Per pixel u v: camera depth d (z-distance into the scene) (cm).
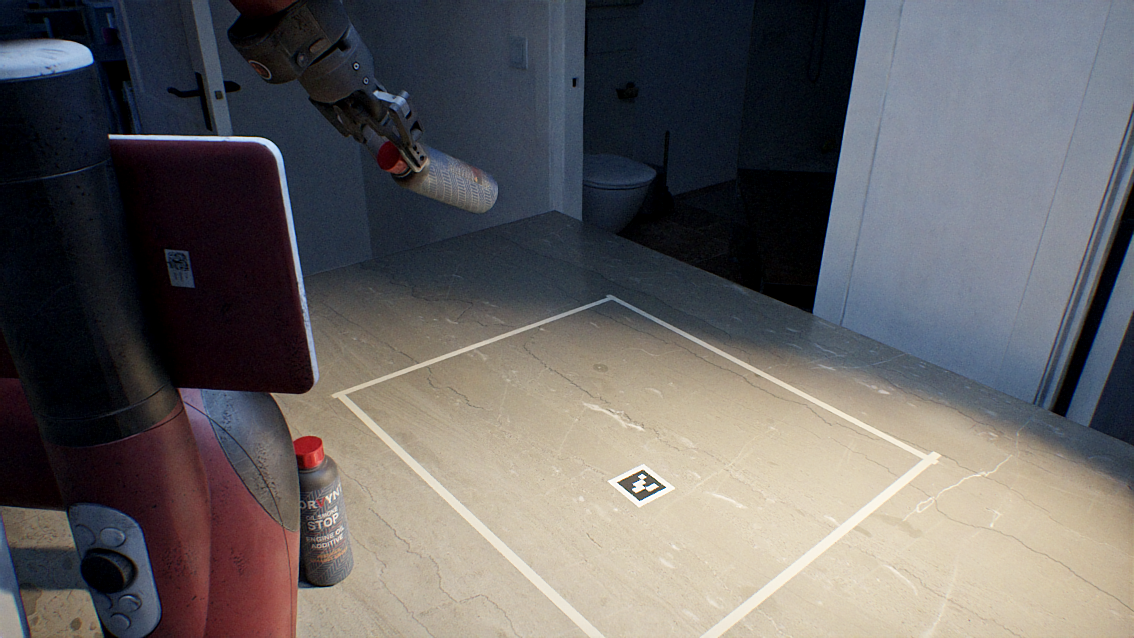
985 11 117.0
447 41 242.4
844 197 144.8
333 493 81.3
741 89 457.4
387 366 129.5
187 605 50.7
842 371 128.6
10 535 92.7
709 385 124.5
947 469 105.1
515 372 127.9
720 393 122.3
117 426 44.5
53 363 41.6
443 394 121.8
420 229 296.7
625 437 111.7
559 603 84.0
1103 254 116.4
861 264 147.4
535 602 84.2
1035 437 111.8
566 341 137.6
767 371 128.5
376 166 312.5
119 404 44.1
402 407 118.4
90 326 41.6
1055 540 92.7
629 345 136.3
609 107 372.3
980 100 121.4
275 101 292.8
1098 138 108.9
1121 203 112.7
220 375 47.7
